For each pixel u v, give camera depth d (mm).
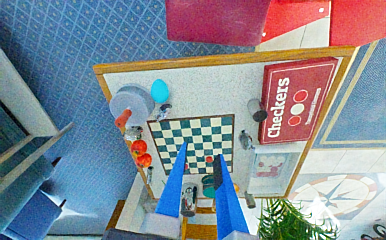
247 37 681
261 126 582
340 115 1443
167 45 1149
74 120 1563
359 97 1337
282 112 539
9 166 1342
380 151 1682
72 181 2161
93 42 1152
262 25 657
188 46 1149
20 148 1335
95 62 1233
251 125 619
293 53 465
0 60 1059
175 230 84
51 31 1118
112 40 1140
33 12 1057
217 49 1155
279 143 668
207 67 496
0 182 1007
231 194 121
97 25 1089
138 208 1559
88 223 2911
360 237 2809
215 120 604
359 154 1716
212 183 759
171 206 96
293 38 1100
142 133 659
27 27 1108
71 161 1921
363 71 1214
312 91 493
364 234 2820
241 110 582
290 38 1101
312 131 582
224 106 574
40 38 1147
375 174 1897
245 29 662
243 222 107
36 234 1958
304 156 708
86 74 1291
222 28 663
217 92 543
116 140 1701
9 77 1127
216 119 601
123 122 452
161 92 490
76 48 1179
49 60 1235
